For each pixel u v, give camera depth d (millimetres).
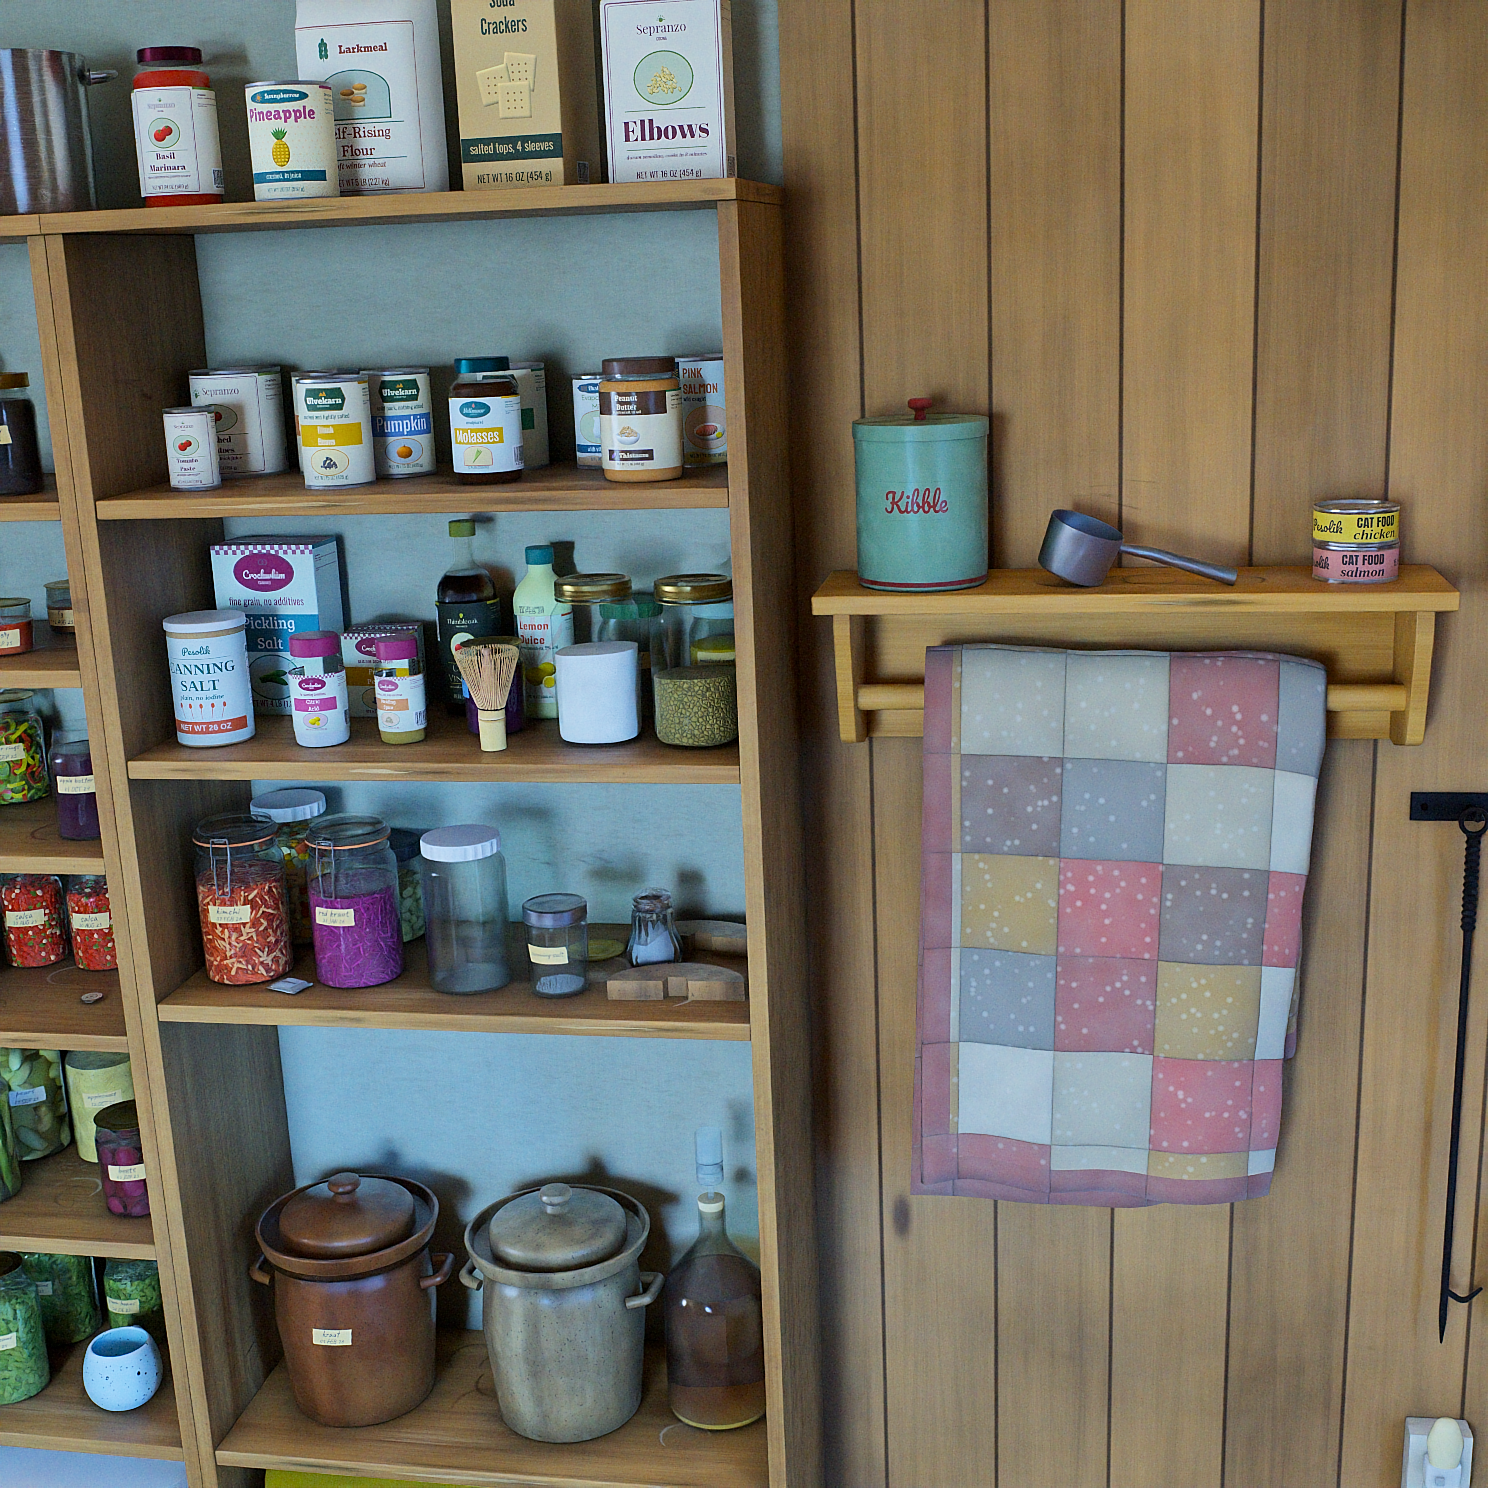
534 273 2127
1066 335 2040
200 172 2002
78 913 2308
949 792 2021
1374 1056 2181
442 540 2224
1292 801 1978
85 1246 2203
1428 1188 2209
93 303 1960
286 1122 2453
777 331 2013
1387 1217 2227
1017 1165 2112
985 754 2004
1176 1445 2349
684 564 2182
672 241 2092
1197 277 2002
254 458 2123
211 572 2234
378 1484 2301
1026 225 2018
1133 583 1989
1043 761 2007
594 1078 2366
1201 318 2011
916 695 2057
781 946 2060
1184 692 1981
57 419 1948
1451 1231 2176
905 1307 2365
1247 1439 2330
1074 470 2074
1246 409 2027
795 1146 2170
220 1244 2263
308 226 2071
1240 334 2008
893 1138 2310
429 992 2109
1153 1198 2096
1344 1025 2178
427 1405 2321
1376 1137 2205
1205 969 2031
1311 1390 2299
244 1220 2329
